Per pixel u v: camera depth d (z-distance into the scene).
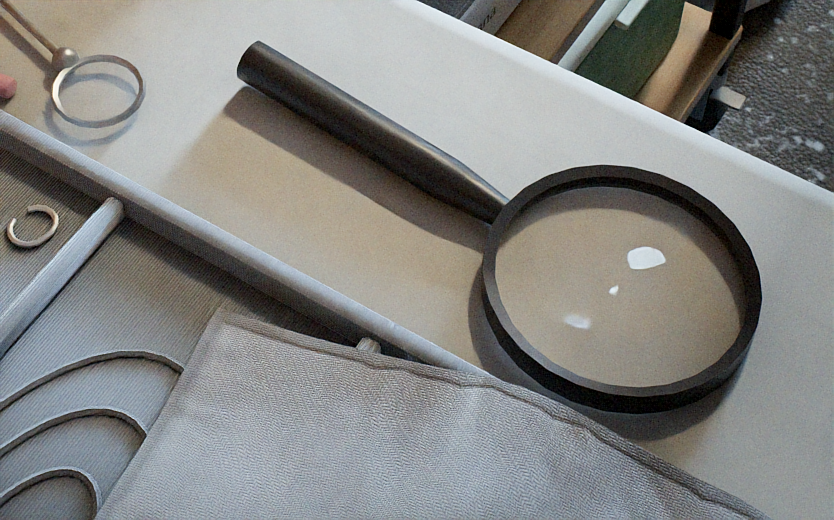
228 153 0.435
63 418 0.376
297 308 0.394
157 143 0.438
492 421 0.353
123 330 0.392
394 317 0.398
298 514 0.349
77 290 0.401
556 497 0.344
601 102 0.442
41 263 0.407
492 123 0.438
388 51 0.457
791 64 1.421
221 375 0.379
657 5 1.179
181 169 0.431
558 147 0.432
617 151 0.430
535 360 0.379
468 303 0.400
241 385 0.377
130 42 0.463
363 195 0.424
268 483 0.356
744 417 0.376
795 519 0.359
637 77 1.221
